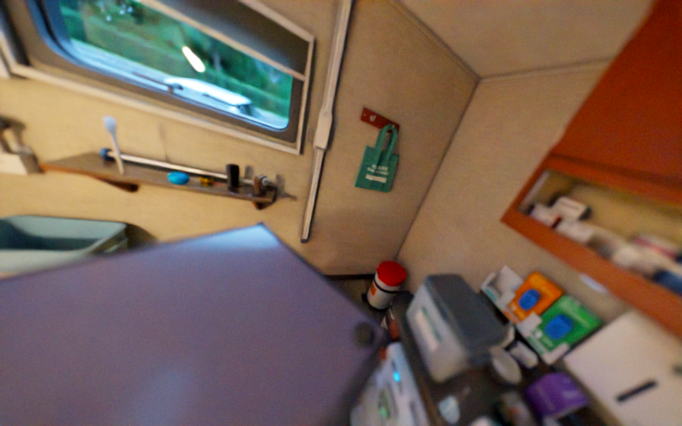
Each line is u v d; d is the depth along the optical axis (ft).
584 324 2.149
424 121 4.393
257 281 1.636
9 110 2.270
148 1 2.173
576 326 2.206
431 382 1.901
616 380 1.814
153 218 3.393
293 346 1.323
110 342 1.012
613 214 2.200
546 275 2.723
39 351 0.902
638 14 1.820
